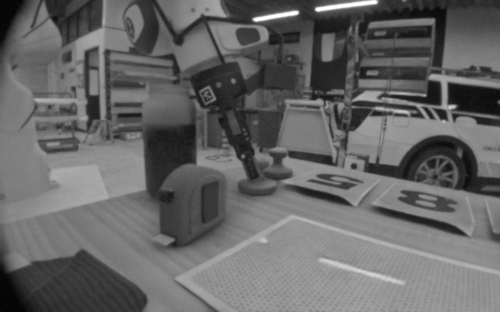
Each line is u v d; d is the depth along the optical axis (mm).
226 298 175
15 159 445
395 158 2557
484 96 2806
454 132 2439
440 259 222
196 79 339
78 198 495
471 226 293
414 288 184
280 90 371
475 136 2429
